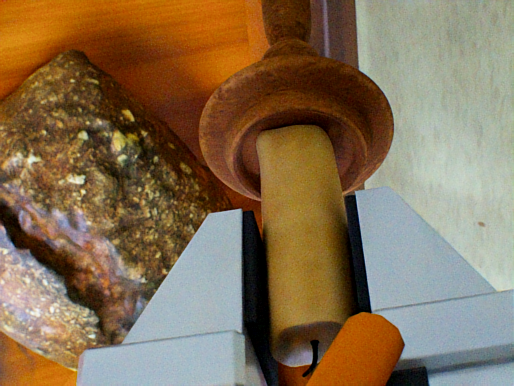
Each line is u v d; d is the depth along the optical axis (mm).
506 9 352
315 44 462
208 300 148
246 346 138
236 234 158
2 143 436
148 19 512
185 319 146
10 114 444
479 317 130
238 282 150
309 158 171
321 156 173
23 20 480
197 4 522
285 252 155
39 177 432
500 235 388
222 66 540
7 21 476
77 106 447
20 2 476
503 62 362
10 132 438
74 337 462
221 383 131
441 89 405
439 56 400
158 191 456
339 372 109
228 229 160
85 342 466
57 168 435
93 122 447
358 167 185
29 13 480
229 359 133
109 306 463
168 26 518
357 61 464
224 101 180
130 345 139
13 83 487
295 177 167
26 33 482
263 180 174
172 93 530
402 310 134
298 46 200
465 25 378
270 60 175
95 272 452
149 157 460
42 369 540
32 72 490
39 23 484
